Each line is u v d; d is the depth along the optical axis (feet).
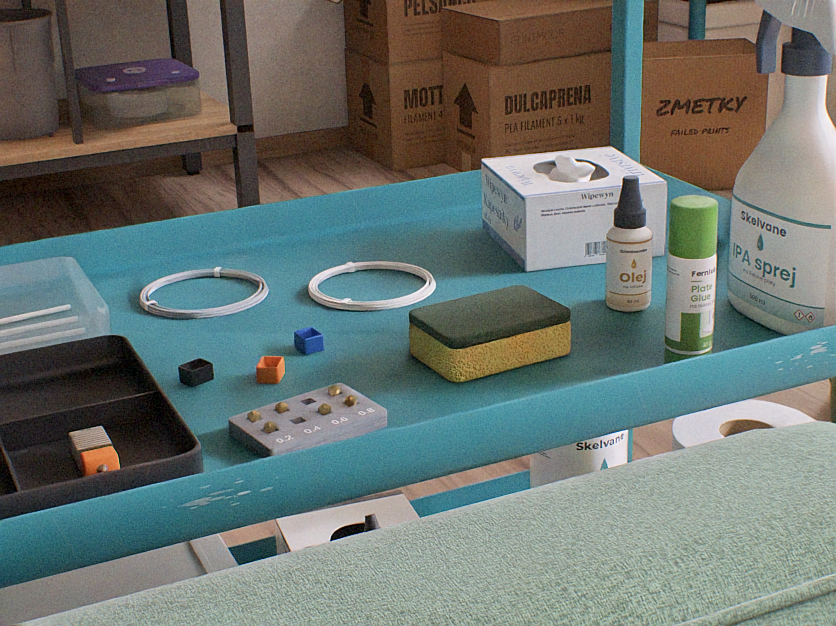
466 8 10.094
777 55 10.927
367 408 2.665
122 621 1.494
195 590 1.552
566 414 2.549
